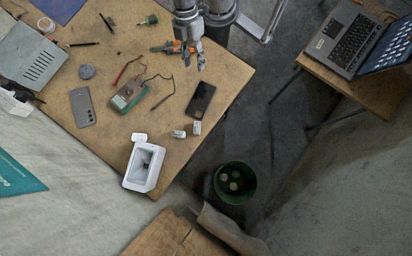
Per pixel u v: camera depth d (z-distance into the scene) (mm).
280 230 1149
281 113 1658
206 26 866
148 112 827
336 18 971
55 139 677
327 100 1670
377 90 934
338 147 1186
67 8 897
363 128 1085
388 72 946
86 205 464
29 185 392
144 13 893
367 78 943
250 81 1701
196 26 555
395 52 786
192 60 858
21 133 558
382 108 921
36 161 486
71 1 902
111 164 798
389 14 989
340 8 979
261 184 1577
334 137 1315
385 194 697
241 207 1554
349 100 1495
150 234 501
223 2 715
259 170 1593
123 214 540
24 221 316
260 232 1359
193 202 1226
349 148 1078
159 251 460
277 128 1640
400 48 778
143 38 875
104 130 818
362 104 931
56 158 566
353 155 1005
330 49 948
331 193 961
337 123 1416
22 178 396
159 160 741
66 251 319
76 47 873
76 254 327
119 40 875
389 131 889
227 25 797
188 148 804
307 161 1441
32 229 313
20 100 642
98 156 814
